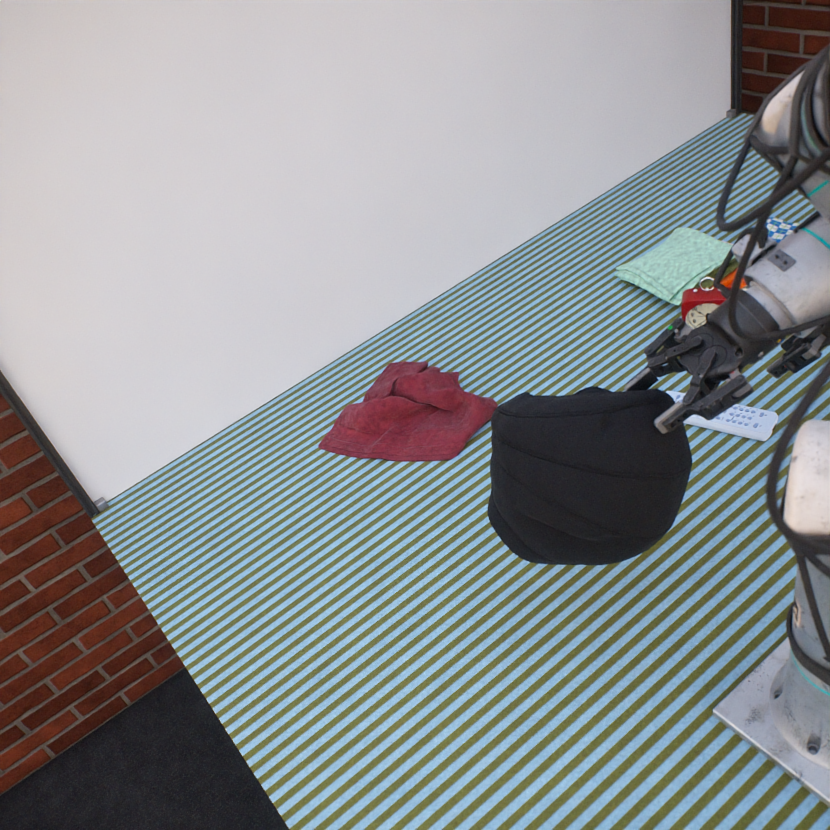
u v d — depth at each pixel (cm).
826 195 80.6
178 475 163.0
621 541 95.6
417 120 166.8
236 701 120.5
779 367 120.7
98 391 151.6
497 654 116.0
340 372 176.1
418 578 129.5
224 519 150.3
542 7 172.8
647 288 167.9
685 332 98.8
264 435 166.0
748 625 110.2
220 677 124.3
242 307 161.5
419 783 104.8
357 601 128.9
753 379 144.8
